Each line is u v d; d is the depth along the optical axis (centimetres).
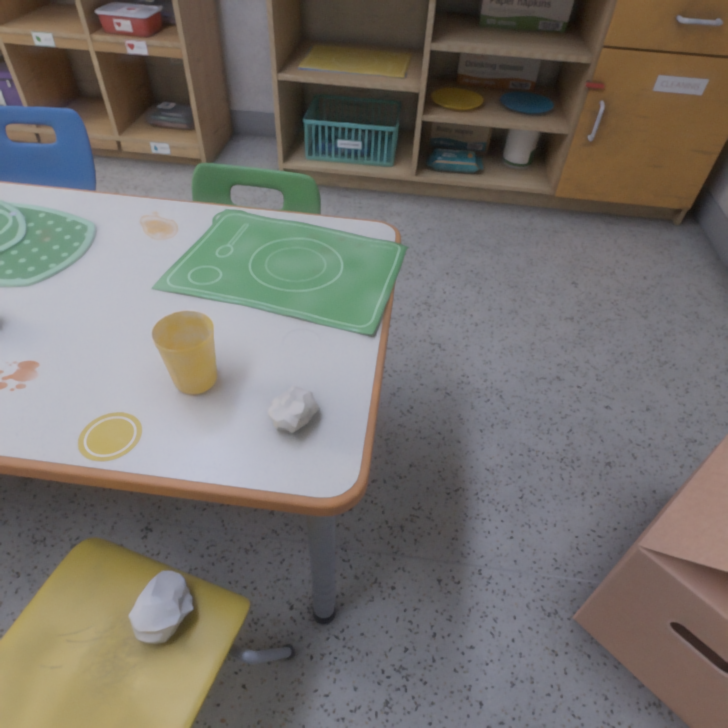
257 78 222.7
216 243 91.9
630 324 159.3
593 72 168.1
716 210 191.5
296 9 195.4
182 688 64.4
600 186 191.7
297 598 100.1
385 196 206.0
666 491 119.7
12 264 85.2
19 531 106.8
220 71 216.0
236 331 77.1
